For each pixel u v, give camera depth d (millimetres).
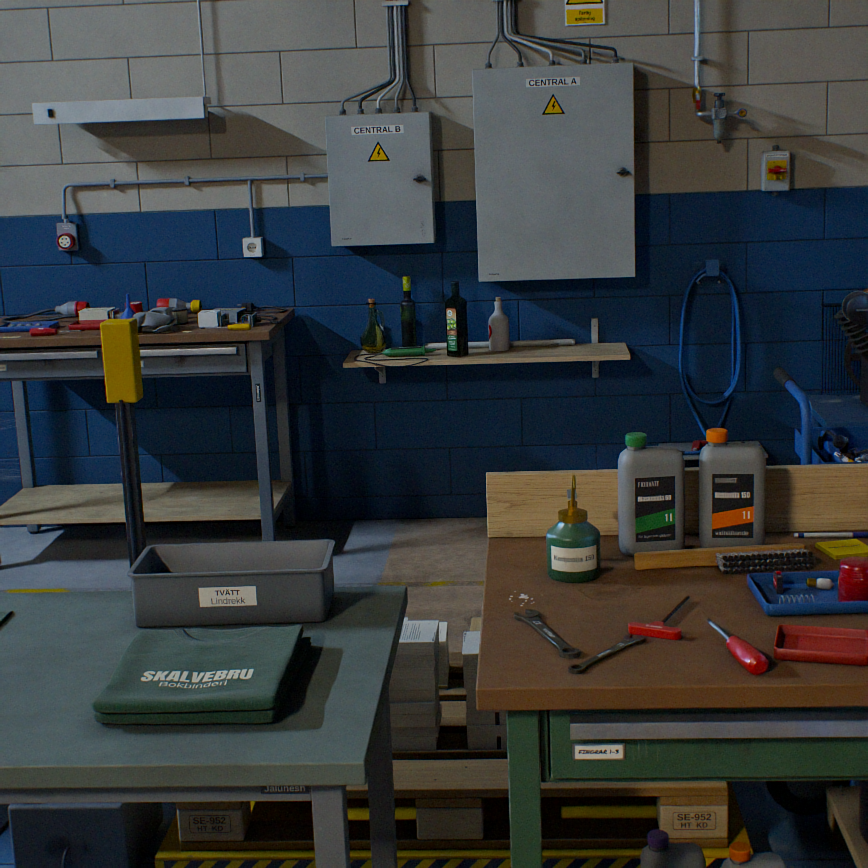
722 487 2501
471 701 3308
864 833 3091
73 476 6092
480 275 5608
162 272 5878
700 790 3115
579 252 5565
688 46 5563
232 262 5852
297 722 2144
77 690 2298
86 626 2584
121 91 5729
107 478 6085
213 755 2046
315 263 5833
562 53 5597
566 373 5870
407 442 5973
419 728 3332
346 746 2057
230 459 6035
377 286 5838
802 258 5713
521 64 5518
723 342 5805
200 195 5801
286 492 5809
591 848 3162
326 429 5982
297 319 5888
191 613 2553
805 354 5796
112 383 3734
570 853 3144
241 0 5626
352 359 5670
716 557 2454
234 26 5648
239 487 5872
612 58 5503
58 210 5848
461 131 5684
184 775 2027
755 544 2516
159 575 2533
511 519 2660
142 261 5874
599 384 5872
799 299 5749
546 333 5839
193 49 5677
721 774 2037
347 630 2512
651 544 2519
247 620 2554
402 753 3339
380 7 5600
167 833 3303
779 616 2214
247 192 5787
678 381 5850
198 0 5602
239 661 2292
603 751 2038
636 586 2374
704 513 2520
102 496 5818
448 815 3163
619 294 5787
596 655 2075
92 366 5378
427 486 6009
